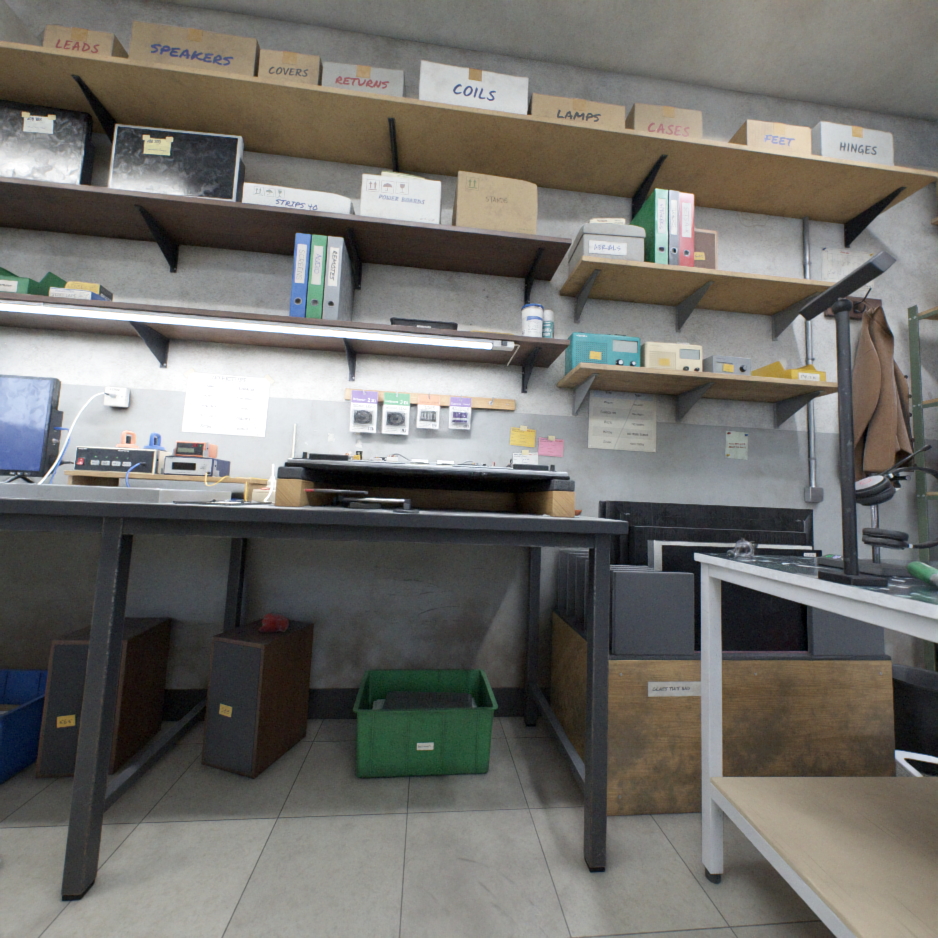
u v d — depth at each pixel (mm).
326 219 1406
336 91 1390
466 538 957
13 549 1447
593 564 987
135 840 962
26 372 1496
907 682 1526
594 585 977
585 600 1349
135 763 994
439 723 1234
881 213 1837
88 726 842
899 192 1699
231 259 1605
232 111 1473
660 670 1143
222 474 1385
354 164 1688
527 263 1617
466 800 1134
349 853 951
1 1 1356
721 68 1817
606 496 1693
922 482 1770
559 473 1088
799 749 1168
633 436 1723
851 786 917
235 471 1546
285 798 1114
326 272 1391
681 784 1124
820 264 1887
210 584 1507
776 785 910
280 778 1191
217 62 1392
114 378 1526
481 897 859
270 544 1539
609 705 1120
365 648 1547
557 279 1744
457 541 954
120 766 1204
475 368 1676
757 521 1383
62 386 1505
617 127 1493
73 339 1522
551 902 855
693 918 834
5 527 857
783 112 1929
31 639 1432
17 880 854
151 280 1567
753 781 920
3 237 1523
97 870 884
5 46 1286
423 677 1498
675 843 1018
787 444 1799
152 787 1134
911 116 1998
